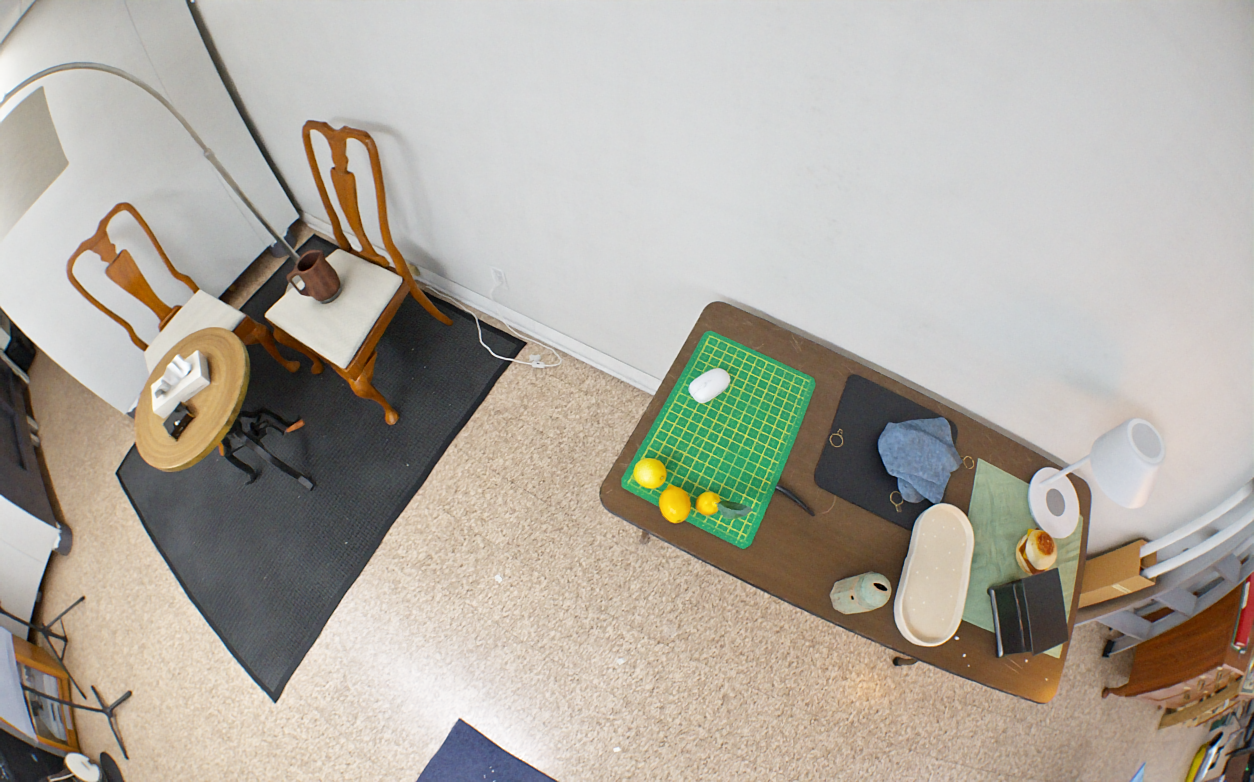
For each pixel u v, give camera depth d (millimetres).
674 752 1266
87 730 942
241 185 1984
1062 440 953
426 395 1938
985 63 524
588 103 1002
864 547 905
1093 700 1099
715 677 1389
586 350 1953
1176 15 195
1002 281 784
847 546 909
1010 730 1144
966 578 821
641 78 887
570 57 921
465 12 930
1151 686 798
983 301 844
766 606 1502
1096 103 440
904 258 890
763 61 735
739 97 817
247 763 1138
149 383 1260
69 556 1449
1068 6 365
